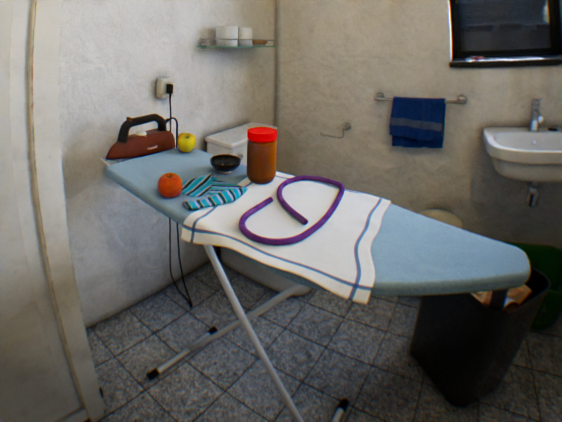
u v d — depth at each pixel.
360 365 0.636
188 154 0.997
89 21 1.068
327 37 1.794
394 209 0.560
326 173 1.671
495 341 0.384
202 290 1.152
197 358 0.738
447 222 1.028
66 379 0.412
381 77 1.543
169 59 1.344
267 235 0.517
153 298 1.071
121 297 0.978
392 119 1.399
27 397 0.327
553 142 0.826
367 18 1.637
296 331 0.864
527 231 0.860
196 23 1.488
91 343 0.746
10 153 0.480
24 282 0.432
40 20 0.559
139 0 1.247
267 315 0.975
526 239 0.851
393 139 1.394
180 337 0.843
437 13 1.376
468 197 1.114
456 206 1.144
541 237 0.802
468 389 0.372
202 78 1.491
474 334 0.434
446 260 0.350
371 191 1.470
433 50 1.371
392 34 1.530
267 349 0.779
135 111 1.184
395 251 0.412
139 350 0.752
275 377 0.490
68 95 0.978
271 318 0.954
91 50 1.064
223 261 1.379
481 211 1.050
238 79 1.708
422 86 1.386
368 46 1.615
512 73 1.084
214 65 1.564
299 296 1.084
